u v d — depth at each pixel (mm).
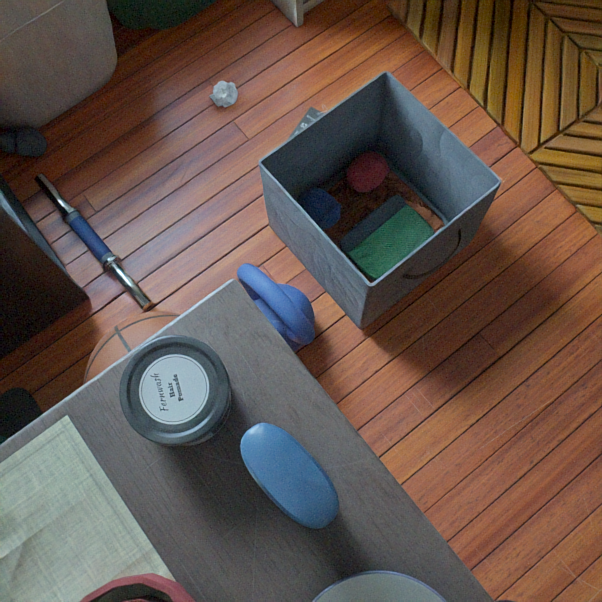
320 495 372
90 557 478
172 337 483
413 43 1577
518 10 1559
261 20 1622
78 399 522
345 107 1237
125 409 466
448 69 1512
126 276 1372
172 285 1393
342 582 444
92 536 483
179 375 474
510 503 1208
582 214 1377
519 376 1290
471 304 1346
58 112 1530
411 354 1316
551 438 1245
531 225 1400
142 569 474
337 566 470
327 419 508
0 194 1187
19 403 1304
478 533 1193
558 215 1404
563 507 1200
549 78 1489
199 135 1517
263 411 512
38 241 1369
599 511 1194
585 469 1223
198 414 464
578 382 1279
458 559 468
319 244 1180
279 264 1397
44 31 1299
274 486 375
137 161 1501
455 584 462
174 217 1447
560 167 1422
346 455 497
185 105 1547
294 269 1392
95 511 490
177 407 466
